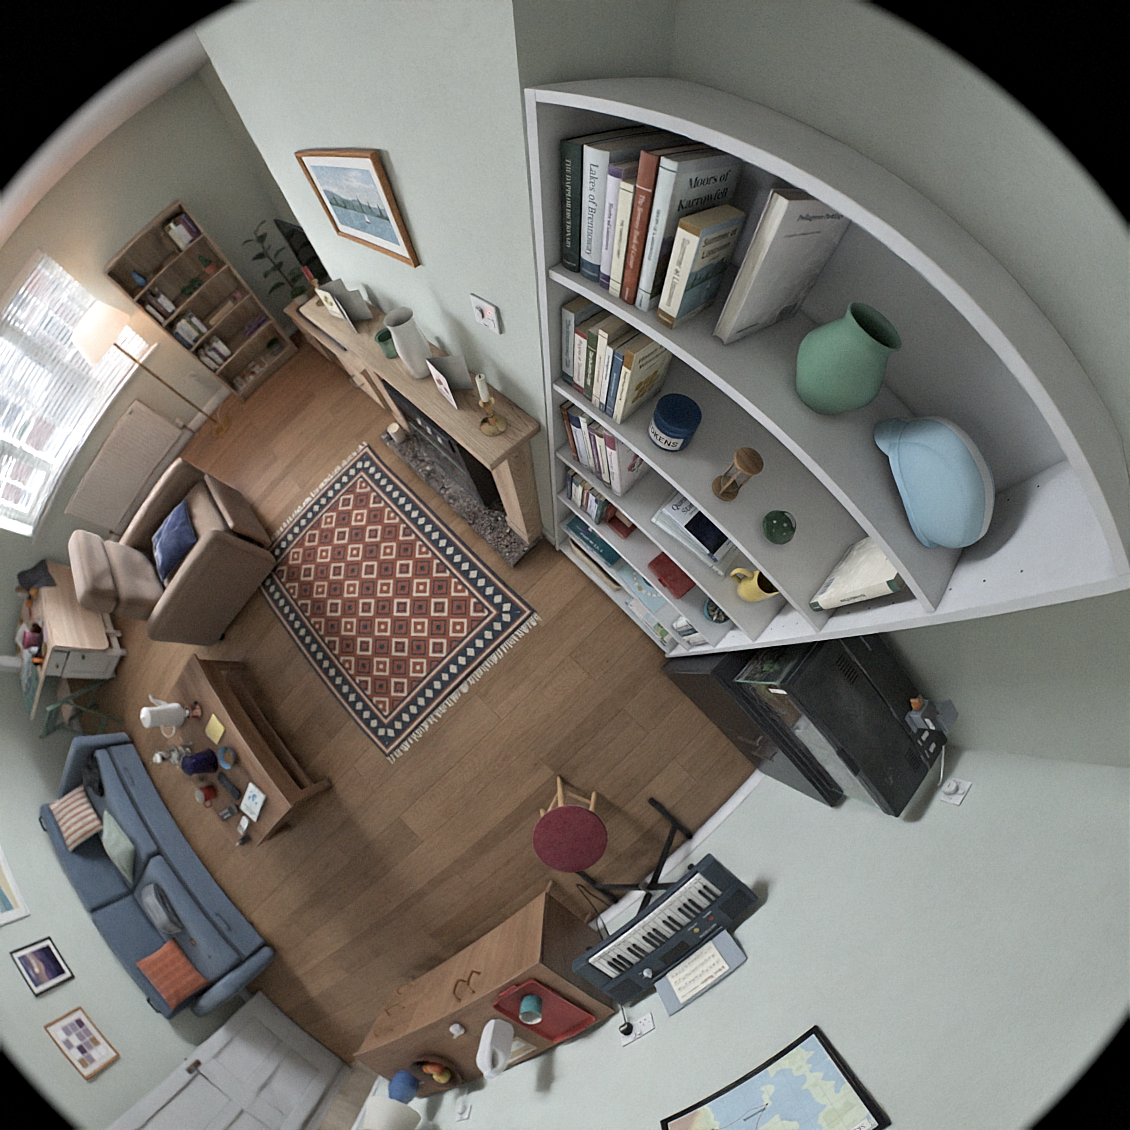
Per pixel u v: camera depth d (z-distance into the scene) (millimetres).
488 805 1916
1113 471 109
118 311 936
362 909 1846
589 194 320
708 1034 745
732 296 372
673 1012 909
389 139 334
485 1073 799
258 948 1793
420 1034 1062
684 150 229
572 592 2033
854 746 848
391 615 2035
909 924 583
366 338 1087
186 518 1619
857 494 419
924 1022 317
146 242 821
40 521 1341
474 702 1981
